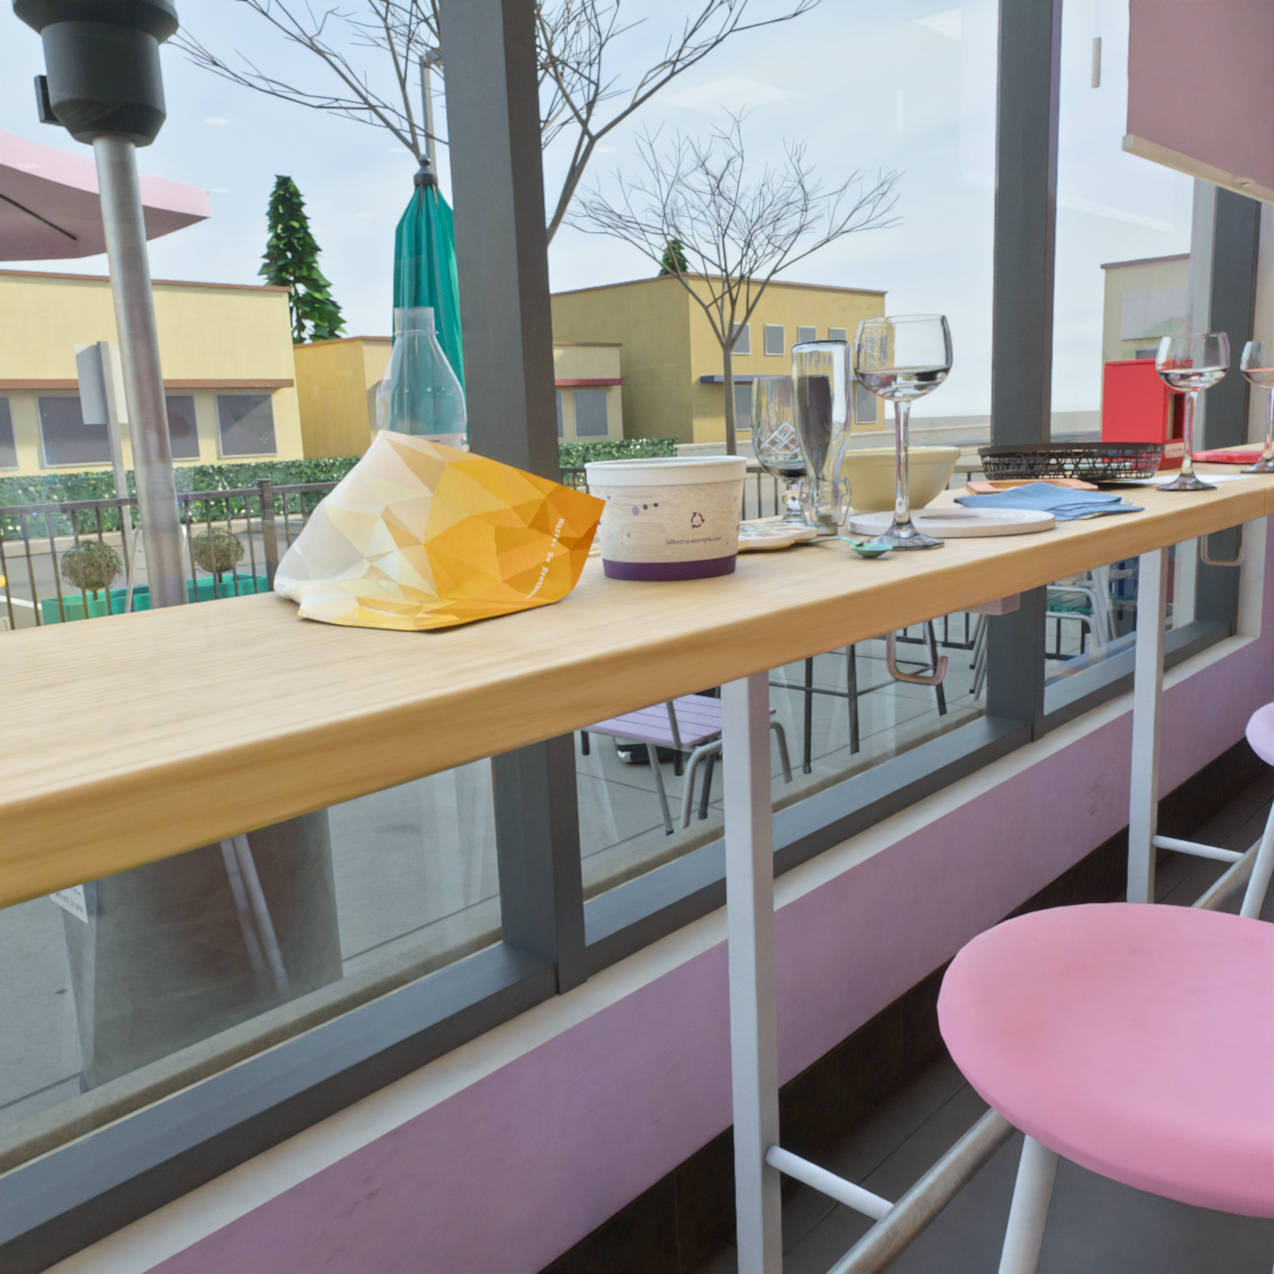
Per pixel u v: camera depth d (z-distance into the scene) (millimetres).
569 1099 1385
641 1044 1476
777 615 706
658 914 1586
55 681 583
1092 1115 668
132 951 1859
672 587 818
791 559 947
